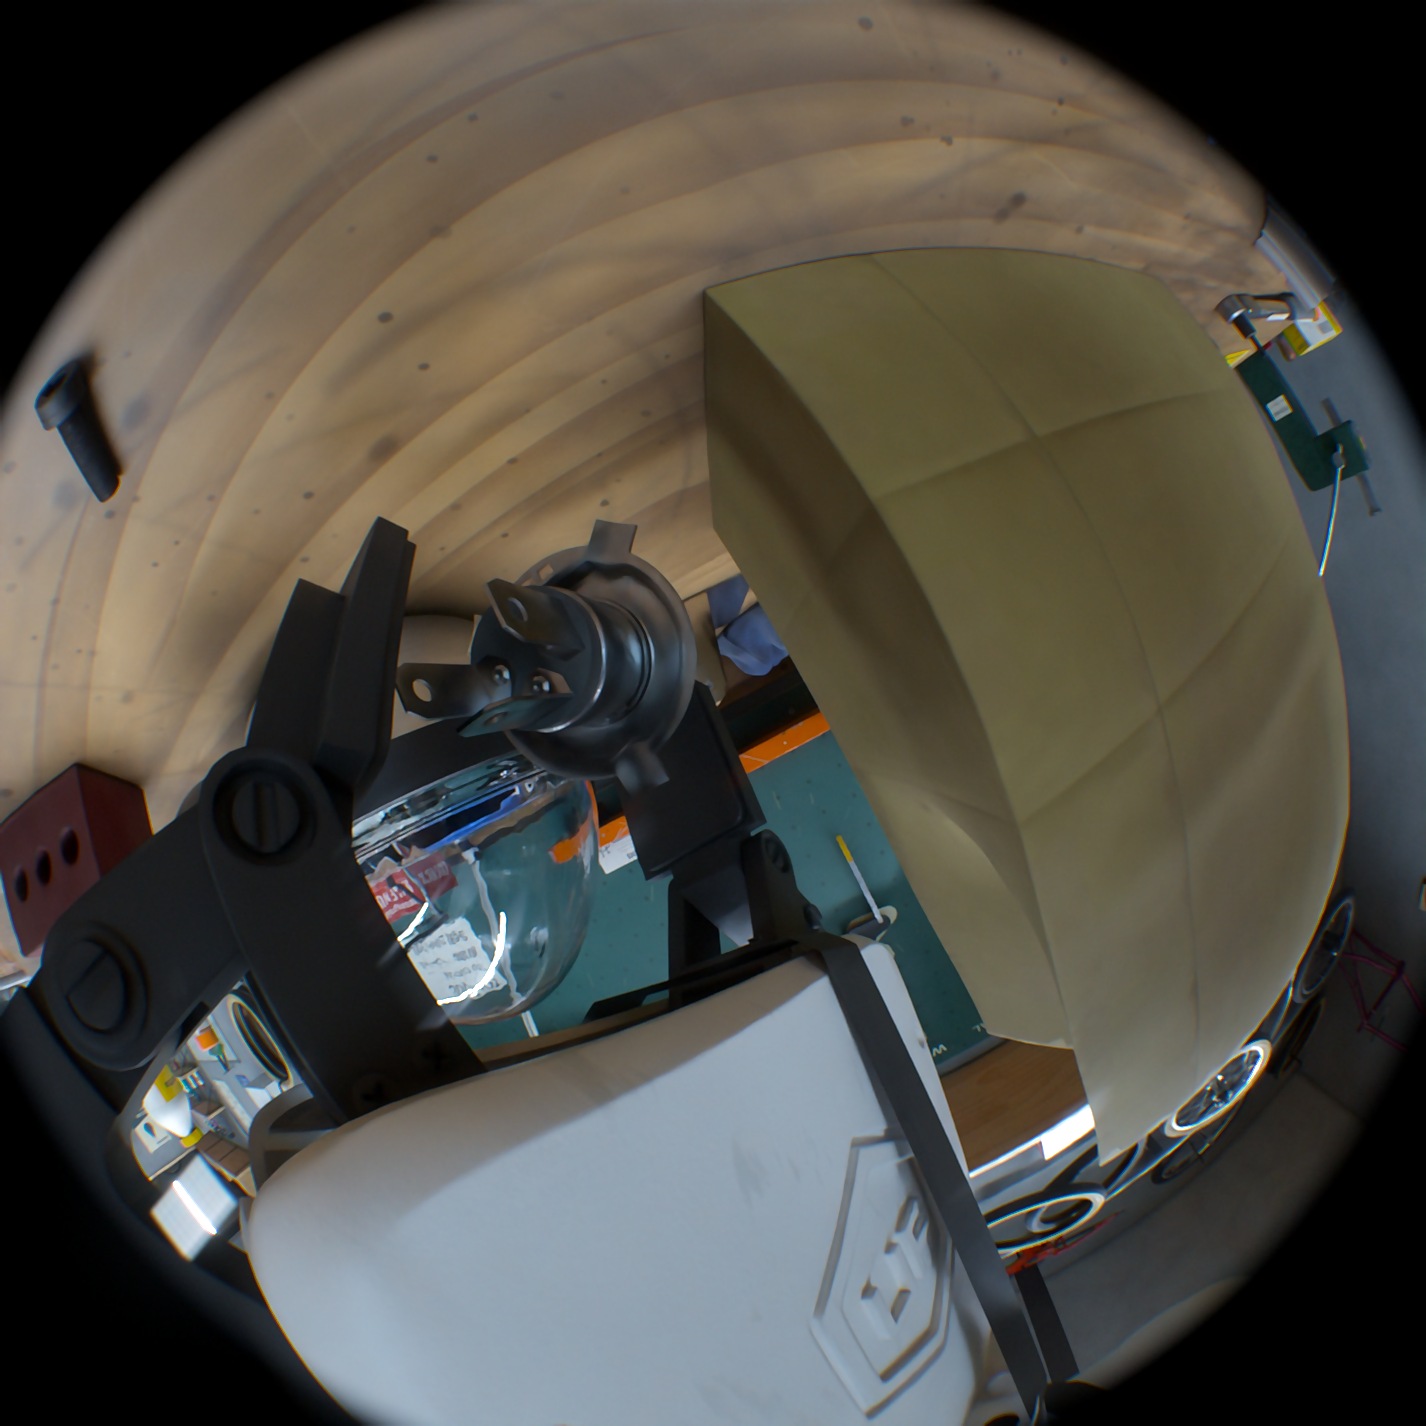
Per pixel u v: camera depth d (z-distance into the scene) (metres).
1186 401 0.069
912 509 0.075
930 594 0.075
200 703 0.095
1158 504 0.071
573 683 0.060
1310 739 0.069
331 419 0.059
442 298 0.050
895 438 0.075
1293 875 0.067
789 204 0.055
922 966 0.618
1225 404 0.068
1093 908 0.076
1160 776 0.074
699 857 0.094
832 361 0.075
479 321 0.060
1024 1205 0.448
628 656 0.071
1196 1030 0.070
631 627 0.077
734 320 0.076
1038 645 0.074
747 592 0.376
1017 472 0.073
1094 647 0.073
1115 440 0.071
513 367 0.077
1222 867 0.072
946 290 0.073
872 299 0.075
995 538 0.074
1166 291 0.070
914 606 0.081
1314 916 0.063
